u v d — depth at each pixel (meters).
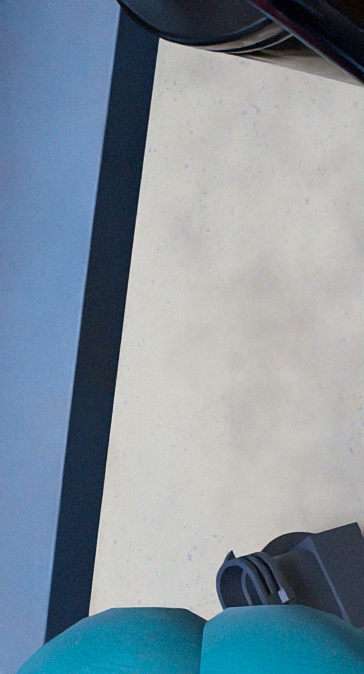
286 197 0.369
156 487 0.396
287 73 0.368
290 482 0.372
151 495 0.397
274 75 0.370
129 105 0.462
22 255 0.476
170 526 0.393
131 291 0.398
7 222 0.479
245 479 0.379
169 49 0.389
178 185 0.388
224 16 0.219
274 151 0.371
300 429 0.369
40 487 0.474
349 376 0.361
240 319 0.379
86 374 0.469
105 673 0.099
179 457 0.391
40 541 0.475
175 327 0.390
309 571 0.337
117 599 0.405
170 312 0.391
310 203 0.366
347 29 0.173
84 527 0.481
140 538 0.399
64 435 0.468
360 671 0.100
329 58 0.178
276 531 0.374
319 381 0.366
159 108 0.391
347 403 0.361
